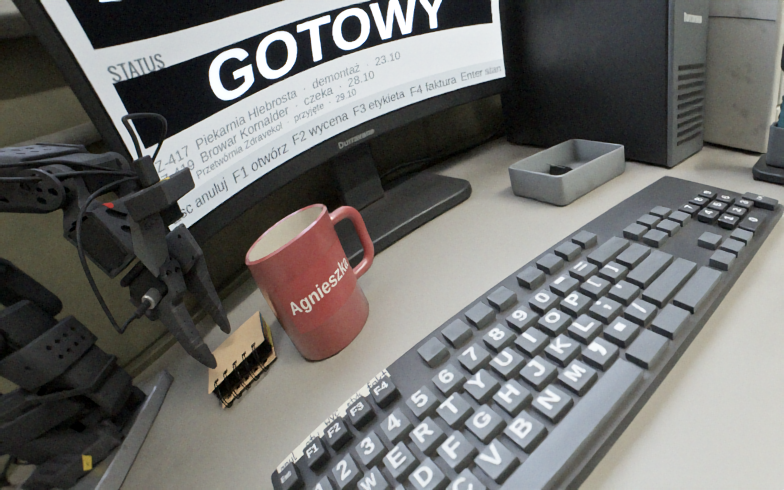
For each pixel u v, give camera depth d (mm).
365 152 336
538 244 312
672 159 447
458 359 179
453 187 389
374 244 294
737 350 218
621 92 424
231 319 207
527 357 188
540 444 142
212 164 136
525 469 132
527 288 236
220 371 132
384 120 316
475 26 372
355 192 340
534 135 536
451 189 384
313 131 238
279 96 184
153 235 66
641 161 484
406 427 140
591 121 470
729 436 172
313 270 167
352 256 274
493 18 390
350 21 221
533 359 179
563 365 182
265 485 104
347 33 225
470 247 309
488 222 347
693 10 368
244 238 260
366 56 260
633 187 411
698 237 289
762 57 427
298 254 154
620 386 168
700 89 451
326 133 254
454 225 345
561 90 464
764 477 154
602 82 428
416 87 337
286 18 151
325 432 126
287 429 140
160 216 71
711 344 222
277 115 190
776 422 177
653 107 416
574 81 446
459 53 370
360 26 235
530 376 171
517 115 530
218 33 94
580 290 230
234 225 241
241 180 173
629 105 430
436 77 356
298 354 190
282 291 150
